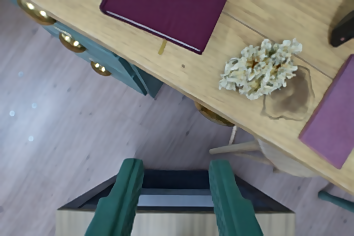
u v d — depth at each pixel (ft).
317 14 1.056
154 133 3.431
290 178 3.417
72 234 1.258
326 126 0.990
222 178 0.388
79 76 3.470
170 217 1.272
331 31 1.051
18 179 3.357
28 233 3.308
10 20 3.513
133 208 0.360
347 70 1.008
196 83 1.026
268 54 0.972
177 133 3.436
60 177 3.370
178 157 3.413
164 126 3.440
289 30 1.048
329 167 1.010
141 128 3.433
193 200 2.567
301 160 1.020
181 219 1.272
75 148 3.401
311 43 1.046
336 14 1.057
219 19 1.046
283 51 0.916
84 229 1.261
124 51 1.030
